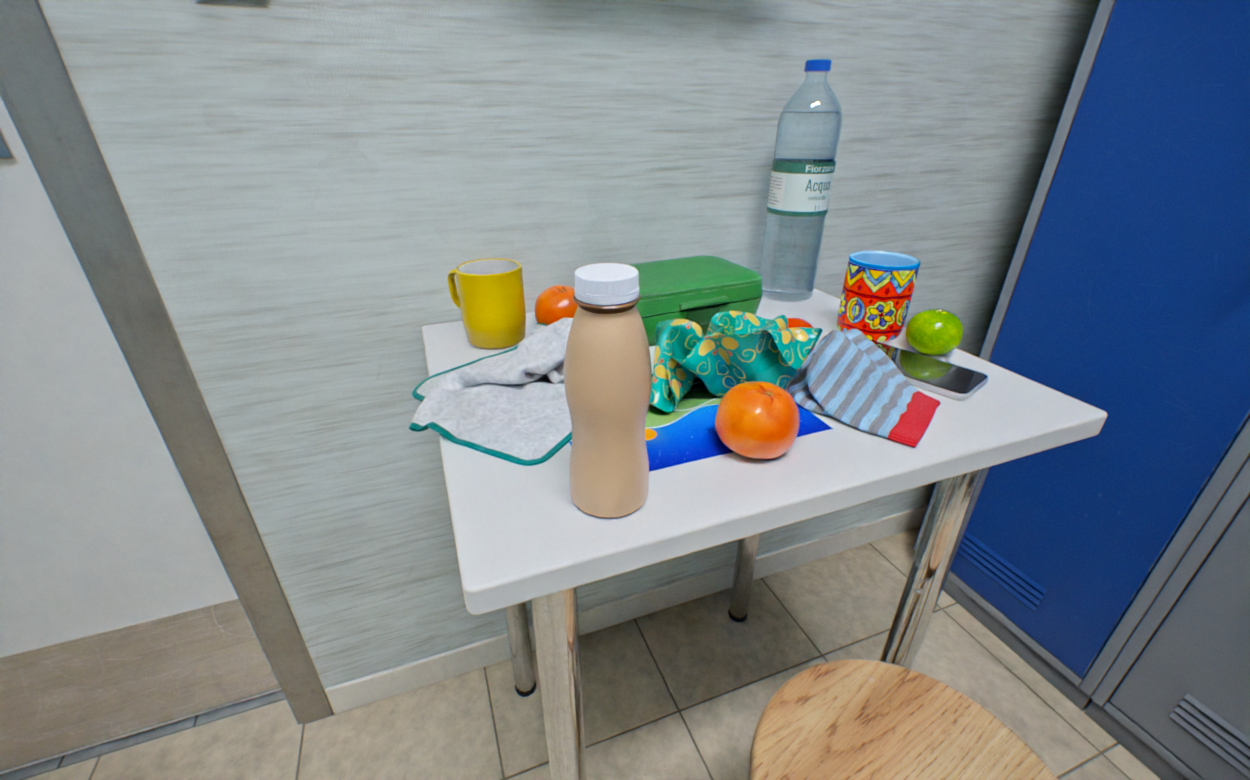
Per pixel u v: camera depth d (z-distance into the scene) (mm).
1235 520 760
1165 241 779
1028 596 1060
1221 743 815
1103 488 907
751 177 839
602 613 1155
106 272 604
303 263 675
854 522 1354
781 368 517
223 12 551
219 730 990
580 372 343
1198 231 745
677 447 478
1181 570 827
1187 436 793
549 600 440
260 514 798
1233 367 735
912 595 691
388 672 1015
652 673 1085
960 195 1005
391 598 951
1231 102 695
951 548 639
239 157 607
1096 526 927
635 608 1187
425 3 605
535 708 1023
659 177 787
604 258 812
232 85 578
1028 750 527
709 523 392
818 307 808
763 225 884
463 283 636
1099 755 945
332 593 903
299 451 778
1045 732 980
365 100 624
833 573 1315
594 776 919
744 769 928
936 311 637
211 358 685
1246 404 729
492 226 735
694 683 1066
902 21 814
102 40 529
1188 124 736
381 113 635
